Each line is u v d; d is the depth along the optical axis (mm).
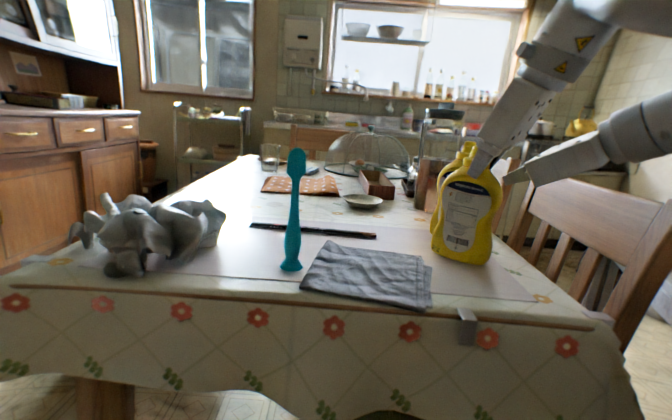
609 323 504
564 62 492
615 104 2919
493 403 475
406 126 3140
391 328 481
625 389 483
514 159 991
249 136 3226
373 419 668
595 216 690
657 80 2645
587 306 975
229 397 1258
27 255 1869
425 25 3102
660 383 1562
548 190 853
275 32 3054
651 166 2582
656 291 577
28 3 1936
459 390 473
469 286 556
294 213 542
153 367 478
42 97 1986
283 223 777
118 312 481
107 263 541
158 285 492
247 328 484
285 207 902
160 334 481
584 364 482
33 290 479
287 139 2751
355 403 489
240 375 494
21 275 498
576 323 481
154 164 3153
